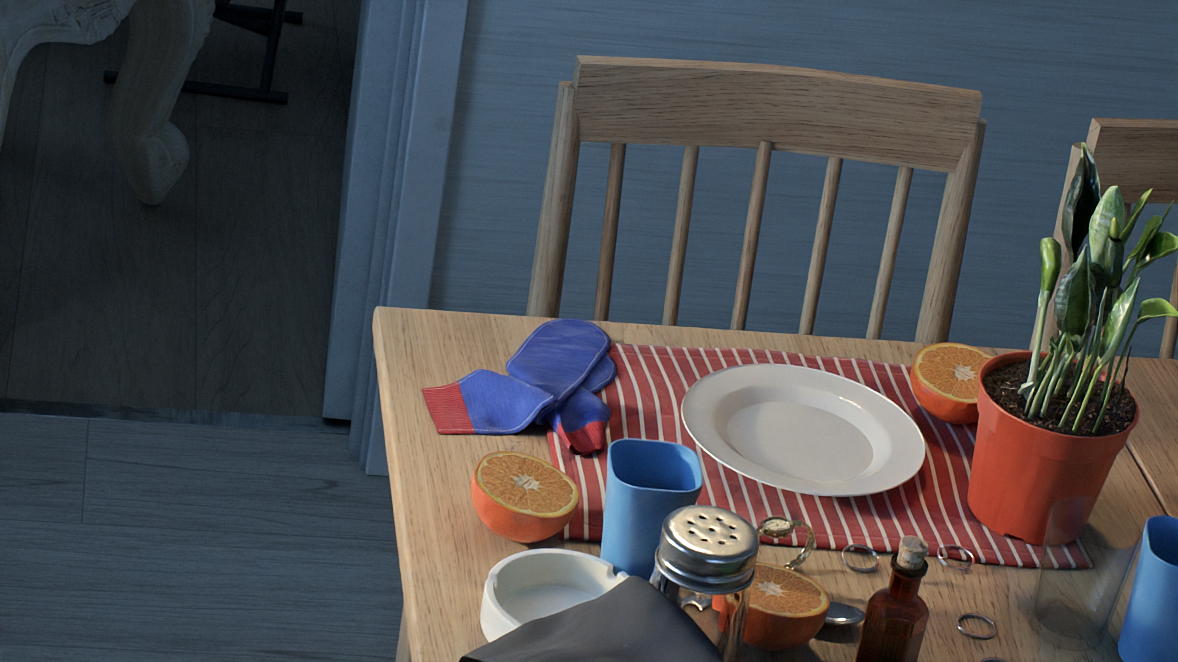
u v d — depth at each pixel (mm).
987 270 3267
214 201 3931
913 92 2363
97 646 2936
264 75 4250
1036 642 1840
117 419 3356
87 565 3070
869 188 3198
